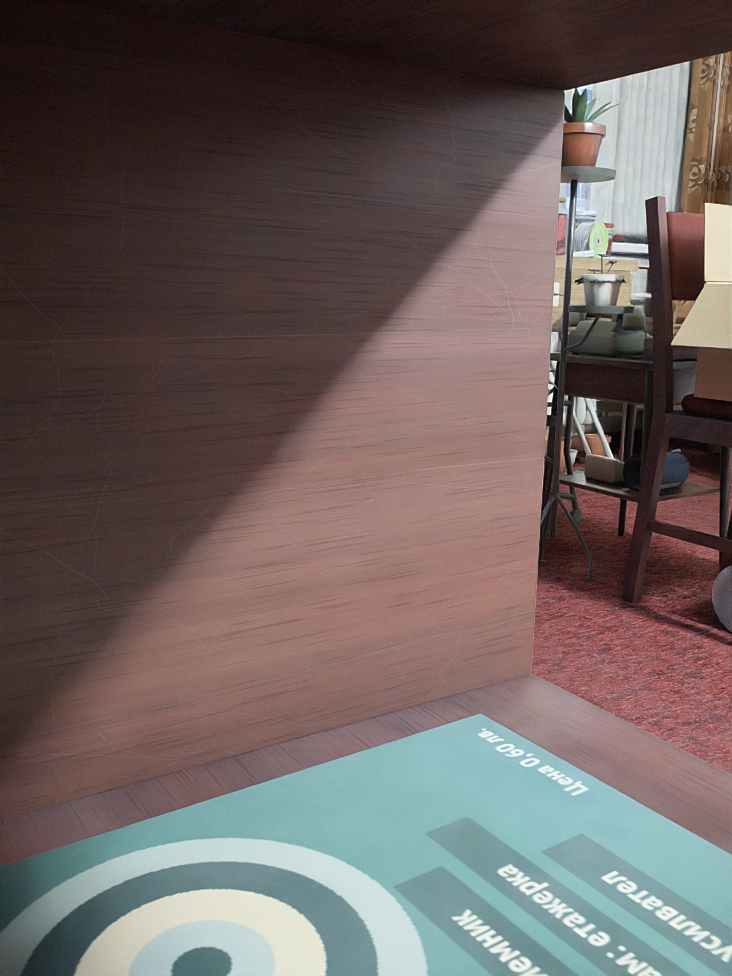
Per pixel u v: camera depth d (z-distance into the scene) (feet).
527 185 1.278
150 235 1.008
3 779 1.033
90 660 1.062
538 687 1.416
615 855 0.926
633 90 11.785
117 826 1.030
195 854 0.916
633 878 0.890
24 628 1.014
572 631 6.089
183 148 1.010
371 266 1.167
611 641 5.924
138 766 1.121
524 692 1.397
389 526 1.259
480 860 0.914
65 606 1.034
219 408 1.091
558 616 6.371
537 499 1.402
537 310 1.331
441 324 1.243
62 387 0.987
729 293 5.685
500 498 1.360
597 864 0.911
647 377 6.860
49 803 1.068
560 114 1.286
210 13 0.953
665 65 1.135
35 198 0.938
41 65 0.918
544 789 1.048
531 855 0.924
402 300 1.202
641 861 0.917
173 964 0.766
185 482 1.085
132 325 1.016
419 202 1.188
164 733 1.132
